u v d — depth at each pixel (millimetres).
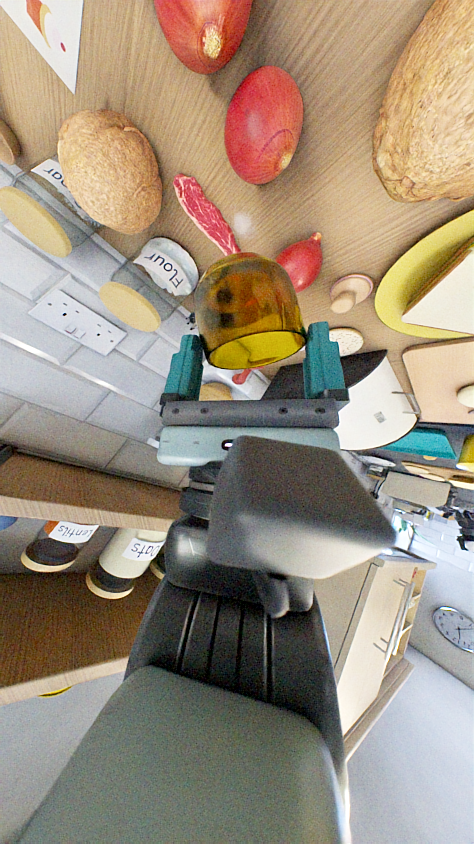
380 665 801
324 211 261
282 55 176
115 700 58
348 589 657
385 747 967
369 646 688
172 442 117
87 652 327
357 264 303
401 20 148
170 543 93
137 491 442
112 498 349
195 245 368
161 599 91
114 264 448
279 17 162
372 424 550
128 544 394
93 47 208
